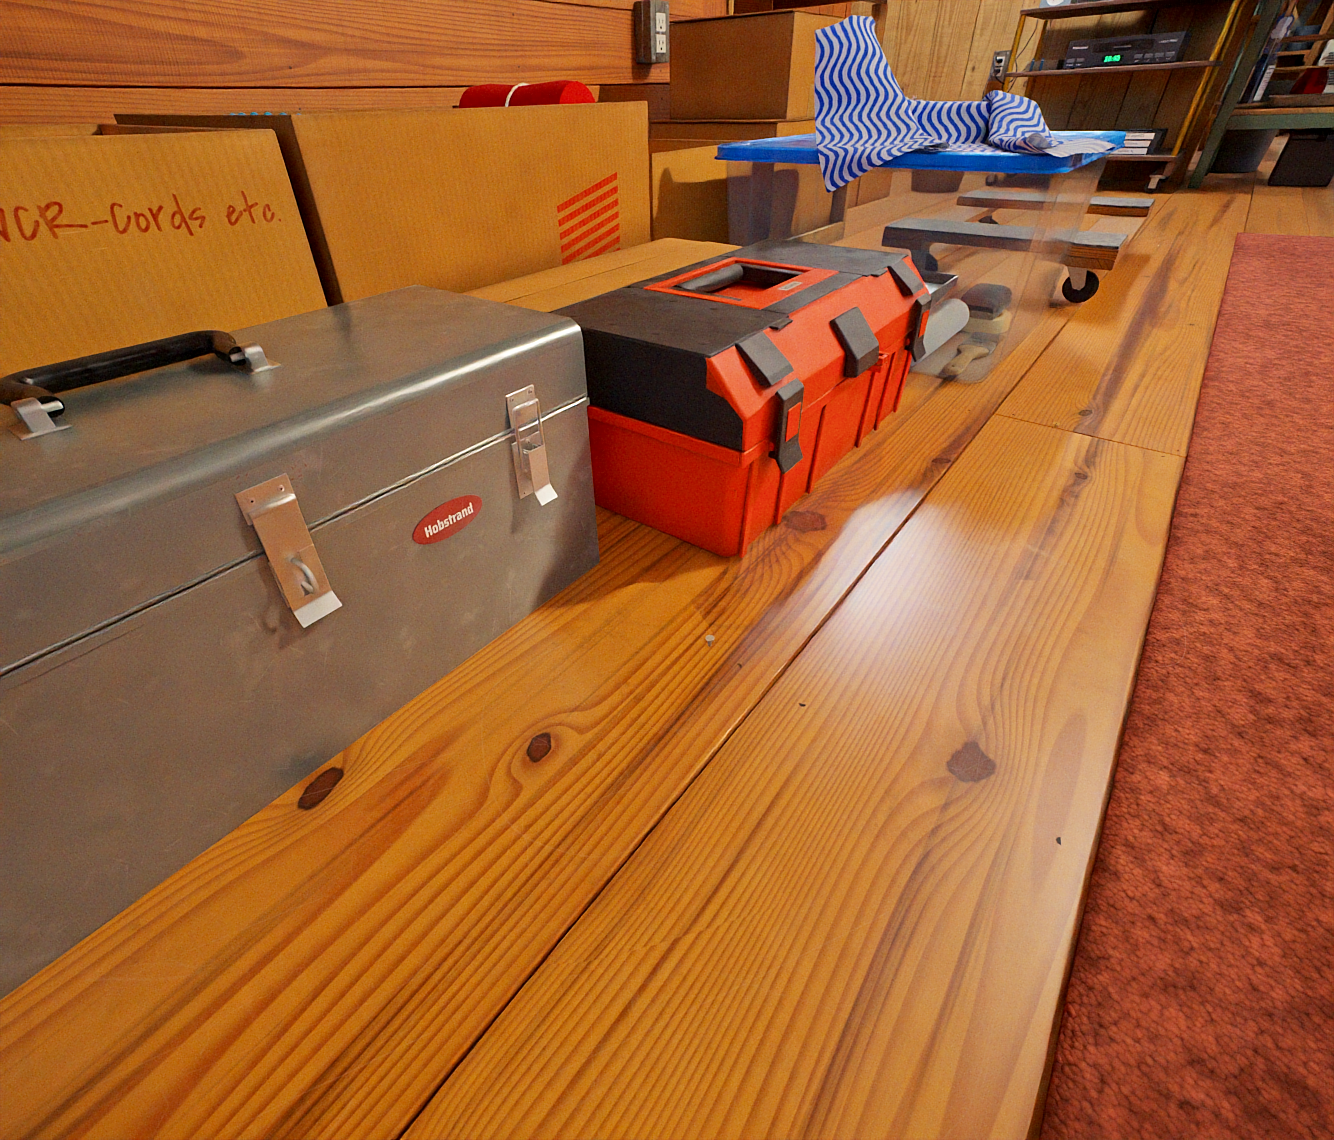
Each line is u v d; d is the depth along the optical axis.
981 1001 0.318
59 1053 0.312
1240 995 0.315
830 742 0.448
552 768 0.436
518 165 0.766
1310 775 0.411
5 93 0.771
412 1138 0.282
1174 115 2.723
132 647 0.320
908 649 0.520
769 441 0.564
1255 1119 0.278
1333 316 1.180
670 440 0.577
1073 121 2.924
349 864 0.383
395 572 0.434
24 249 0.465
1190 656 0.497
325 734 0.432
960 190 2.782
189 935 0.352
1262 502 0.675
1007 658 0.508
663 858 0.382
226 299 0.573
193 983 0.333
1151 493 0.706
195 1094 0.297
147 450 0.325
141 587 0.314
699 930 0.348
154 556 0.314
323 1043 0.310
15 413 0.340
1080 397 0.926
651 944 0.343
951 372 0.983
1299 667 0.486
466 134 0.701
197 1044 0.312
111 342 0.520
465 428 0.441
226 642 0.357
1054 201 1.657
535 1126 0.284
